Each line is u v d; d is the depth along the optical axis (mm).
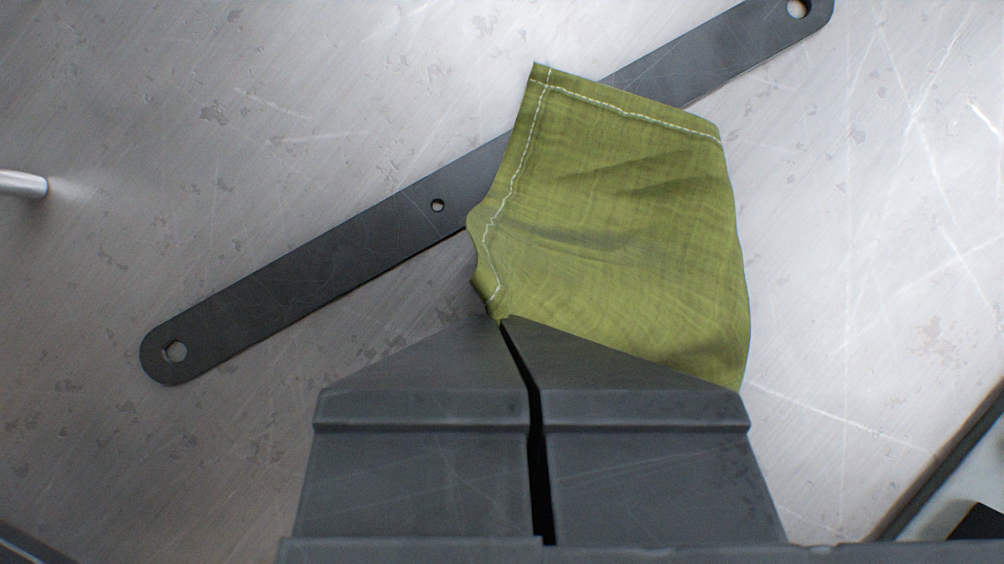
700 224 237
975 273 249
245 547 251
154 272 246
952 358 251
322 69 243
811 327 250
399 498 64
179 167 244
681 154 240
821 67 245
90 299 246
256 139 244
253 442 249
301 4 242
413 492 65
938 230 248
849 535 253
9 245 245
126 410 248
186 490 250
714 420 71
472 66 244
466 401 72
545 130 241
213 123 244
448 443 69
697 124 241
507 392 73
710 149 239
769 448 252
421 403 71
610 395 73
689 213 238
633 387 76
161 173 244
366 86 244
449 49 243
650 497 66
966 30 245
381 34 243
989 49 246
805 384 251
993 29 245
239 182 245
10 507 249
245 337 244
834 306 249
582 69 244
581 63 244
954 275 249
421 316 248
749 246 248
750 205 247
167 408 248
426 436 70
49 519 250
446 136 245
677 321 207
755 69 245
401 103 244
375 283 247
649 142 241
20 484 249
